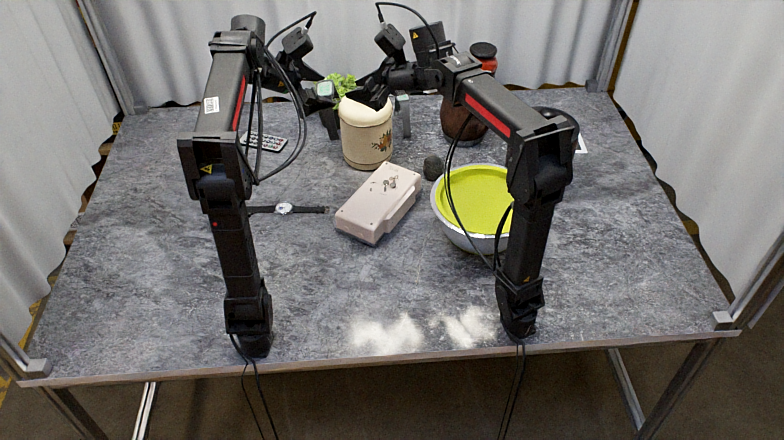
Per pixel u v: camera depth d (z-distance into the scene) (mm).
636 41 1549
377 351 1121
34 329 2046
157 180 1464
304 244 1312
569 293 1213
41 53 1285
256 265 1023
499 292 1081
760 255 1120
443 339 1138
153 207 1397
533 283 1054
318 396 1864
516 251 999
